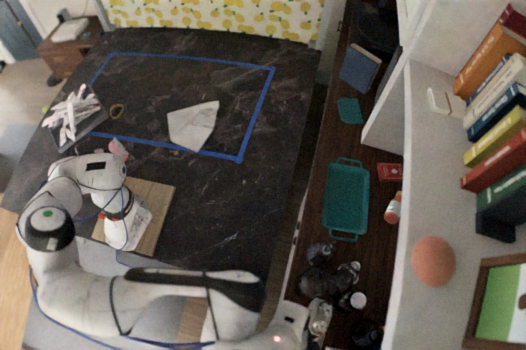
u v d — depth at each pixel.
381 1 1.226
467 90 0.541
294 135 1.171
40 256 0.402
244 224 1.045
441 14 0.455
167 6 1.224
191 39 1.337
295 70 1.290
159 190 1.047
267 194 1.085
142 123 1.155
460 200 0.488
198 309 1.697
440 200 0.484
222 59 1.292
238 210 1.060
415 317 0.420
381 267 0.871
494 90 0.430
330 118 1.026
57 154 1.092
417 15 0.511
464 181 0.482
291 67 1.295
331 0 1.045
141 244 0.982
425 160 0.508
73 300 0.386
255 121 1.182
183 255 0.998
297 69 1.293
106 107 1.178
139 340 0.423
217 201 1.066
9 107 2.108
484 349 0.356
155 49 1.307
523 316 0.321
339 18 1.639
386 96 0.751
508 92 0.394
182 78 1.243
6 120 2.056
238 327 0.473
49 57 1.770
